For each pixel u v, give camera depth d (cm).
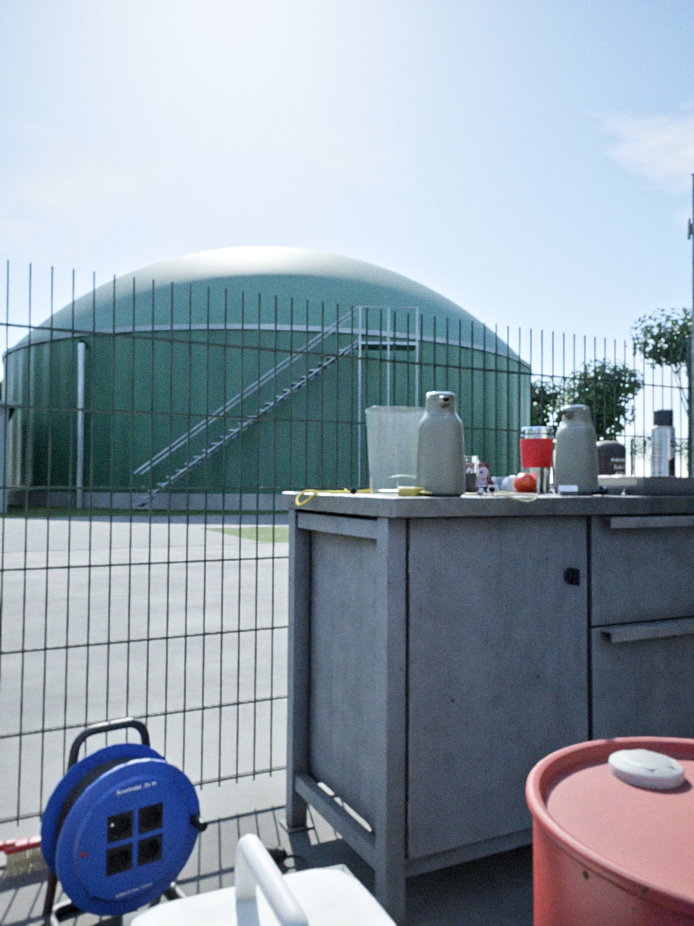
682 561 181.9
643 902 58.1
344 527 164.1
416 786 146.0
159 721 269.7
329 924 70.6
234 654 373.7
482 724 153.6
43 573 694.9
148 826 146.7
